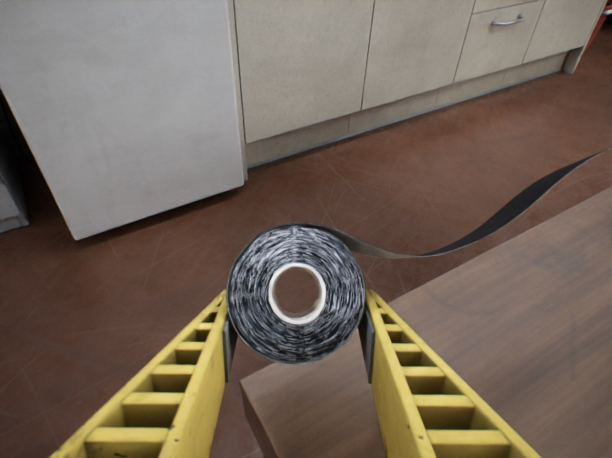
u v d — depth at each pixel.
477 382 0.203
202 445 0.103
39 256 1.262
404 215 1.426
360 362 0.210
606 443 0.184
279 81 1.372
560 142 1.783
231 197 1.479
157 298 1.157
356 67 1.502
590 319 0.231
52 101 0.994
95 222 1.245
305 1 1.254
